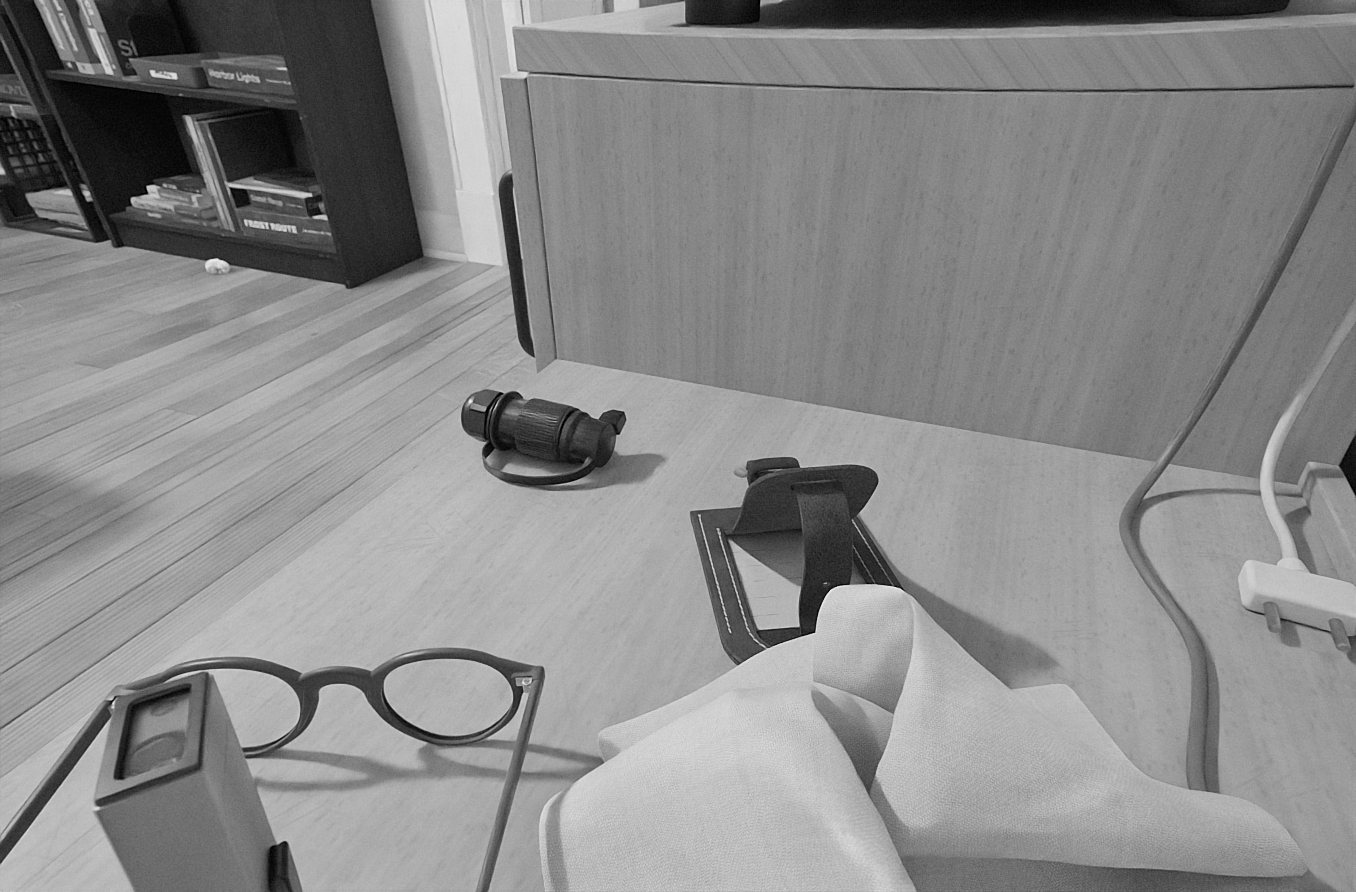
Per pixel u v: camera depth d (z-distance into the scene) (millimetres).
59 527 1272
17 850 262
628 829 234
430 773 276
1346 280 375
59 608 1119
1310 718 298
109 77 2158
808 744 217
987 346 444
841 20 479
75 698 988
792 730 221
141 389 1659
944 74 391
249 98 1993
